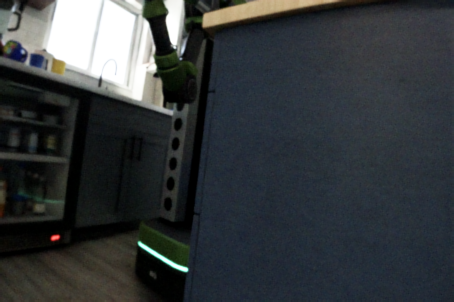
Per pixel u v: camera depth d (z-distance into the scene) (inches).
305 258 17.88
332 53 18.50
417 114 15.22
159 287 38.97
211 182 22.82
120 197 66.99
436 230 13.95
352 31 17.87
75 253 52.38
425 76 15.14
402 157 15.44
